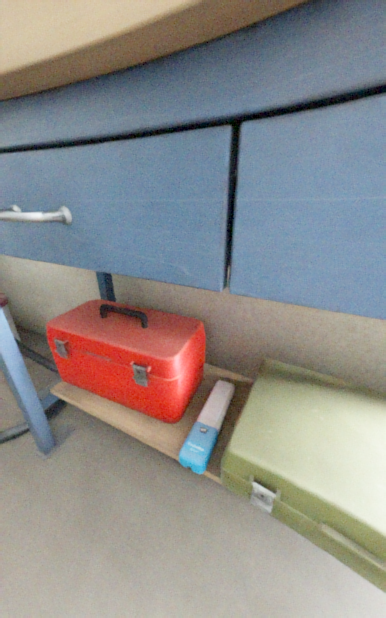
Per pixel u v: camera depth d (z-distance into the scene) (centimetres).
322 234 16.7
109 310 63.6
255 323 70.3
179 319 65.0
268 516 59.4
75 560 53.7
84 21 15.7
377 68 12.8
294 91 14.4
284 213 17.3
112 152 21.7
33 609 48.8
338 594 49.7
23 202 30.4
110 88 19.4
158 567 52.2
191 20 14.0
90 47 16.3
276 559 53.2
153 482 66.2
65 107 22.0
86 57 17.3
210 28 14.6
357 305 17.5
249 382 70.7
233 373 74.4
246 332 73.0
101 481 66.8
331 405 49.1
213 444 50.3
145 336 57.5
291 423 45.3
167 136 18.9
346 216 15.7
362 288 16.9
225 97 16.0
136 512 60.3
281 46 14.0
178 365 51.2
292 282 19.0
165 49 16.3
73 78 20.2
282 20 13.7
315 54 13.6
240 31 14.6
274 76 14.6
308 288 18.6
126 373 56.1
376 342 57.3
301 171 15.8
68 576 51.8
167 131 19.7
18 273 121.9
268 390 53.0
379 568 32.3
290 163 15.9
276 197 17.1
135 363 53.3
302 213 16.8
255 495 39.1
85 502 62.6
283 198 16.9
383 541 31.9
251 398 51.0
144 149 20.2
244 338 74.2
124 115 19.7
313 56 13.6
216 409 57.4
